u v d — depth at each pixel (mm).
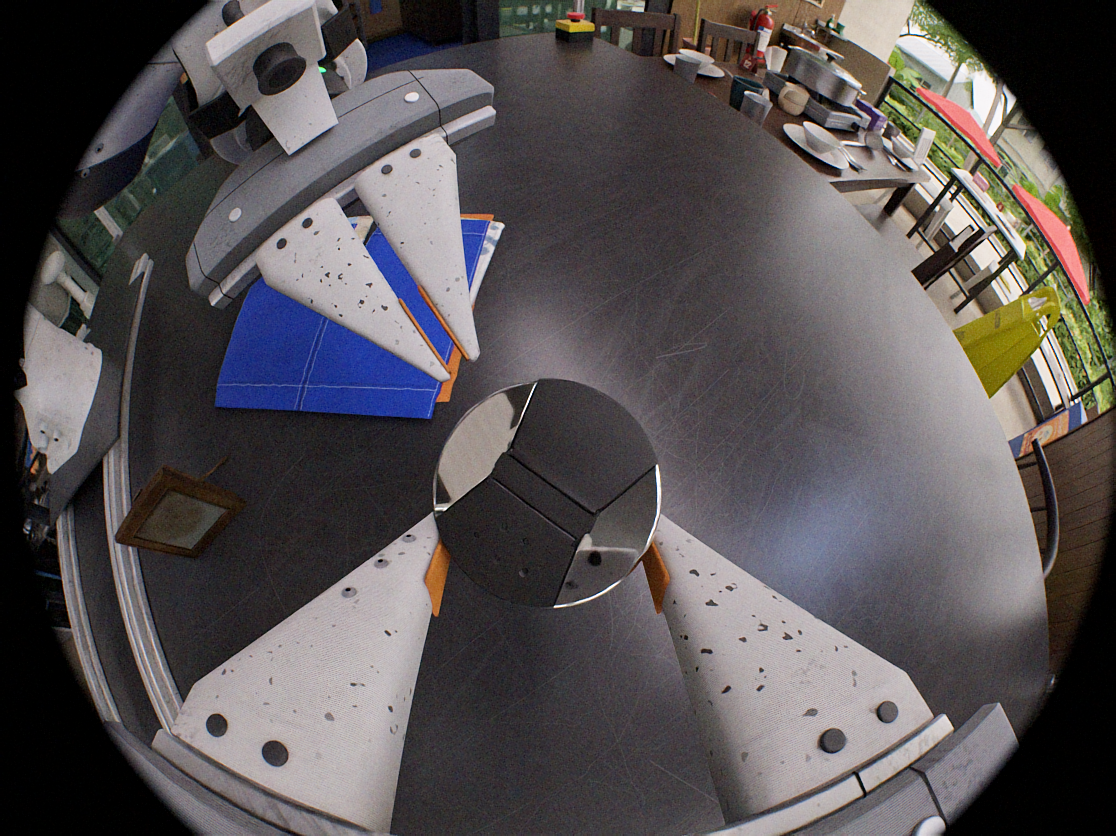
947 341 363
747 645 56
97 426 215
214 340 299
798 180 441
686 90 529
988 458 306
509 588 82
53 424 158
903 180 807
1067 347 1808
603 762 204
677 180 402
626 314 324
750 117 677
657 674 230
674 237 363
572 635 238
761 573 257
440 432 281
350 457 270
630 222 366
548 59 554
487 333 311
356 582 69
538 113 449
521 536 85
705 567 80
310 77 78
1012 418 1416
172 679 172
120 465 227
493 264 336
